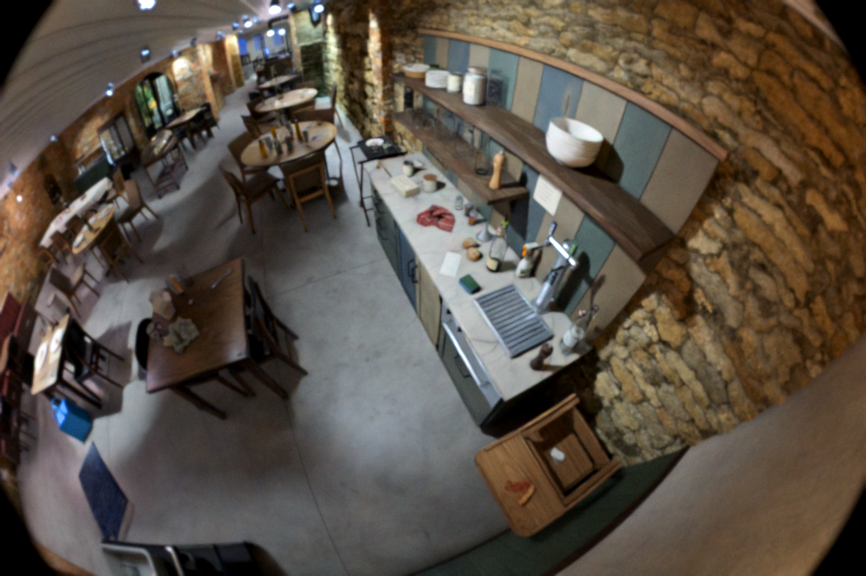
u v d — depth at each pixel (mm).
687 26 394
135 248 2928
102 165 3975
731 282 610
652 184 757
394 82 2546
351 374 2113
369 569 1251
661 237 714
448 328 1526
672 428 935
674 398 911
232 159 4349
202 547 761
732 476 407
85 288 2407
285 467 1634
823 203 229
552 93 978
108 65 1219
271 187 2966
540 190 1284
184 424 1681
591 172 911
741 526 215
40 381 809
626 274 988
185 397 1384
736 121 428
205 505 1321
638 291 1009
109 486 1055
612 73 749
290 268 2736
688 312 816
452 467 1724
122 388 1710
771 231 437
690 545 312
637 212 782
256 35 12082
